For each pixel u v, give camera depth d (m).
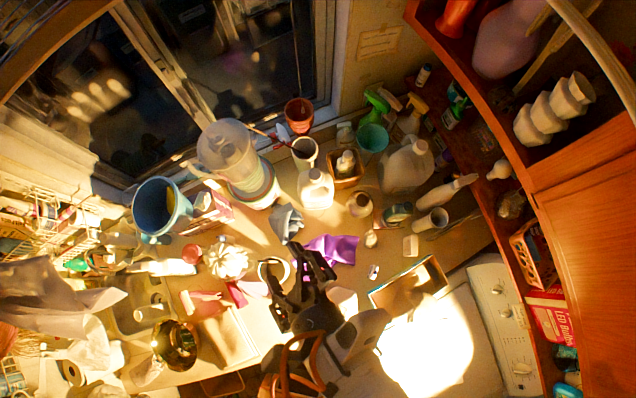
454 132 0.739
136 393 0.721
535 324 0.576
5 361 0.290
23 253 0.403
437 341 0.780
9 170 0.305
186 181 0.837
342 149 0.824
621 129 0.169
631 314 0.173
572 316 0.323
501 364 0.731
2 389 0.207
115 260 0.739
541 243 0.623
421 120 1.002
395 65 0.710
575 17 0.129
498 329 0.740
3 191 0.325
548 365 0.532
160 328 0.729
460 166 0.719
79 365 0.476
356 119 0.915
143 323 0.937
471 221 0.891
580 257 0.280
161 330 0.738
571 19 0.127
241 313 0.824
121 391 0.608
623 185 0.179
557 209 0.314
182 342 0.759
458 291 0.826
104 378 0.650
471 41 0.460
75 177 0.521
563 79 0.259
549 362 0.534
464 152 0.722
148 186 0.628
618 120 0.170
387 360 0.772
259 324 0.814
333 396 0.228
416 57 0.704
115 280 0.906
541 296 0.531
